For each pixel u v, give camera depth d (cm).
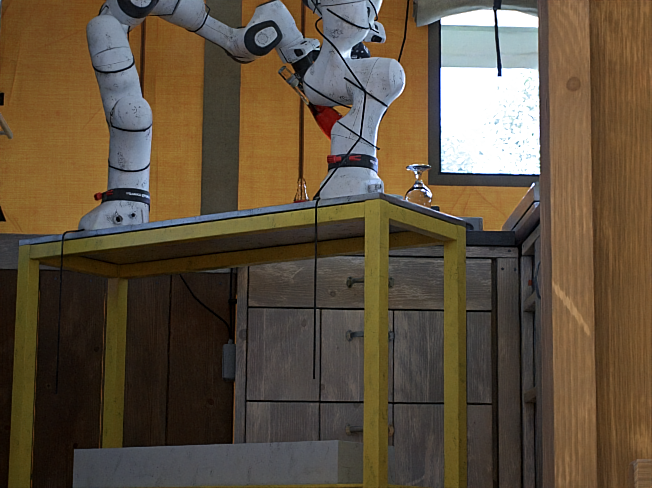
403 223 378.7
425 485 435.2
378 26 456.5
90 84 514.0
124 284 460.0
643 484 99.0
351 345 441.1
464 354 395.3
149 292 494.0
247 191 509.7
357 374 439.8
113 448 413.0
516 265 446.7
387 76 395.4
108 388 454.0
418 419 438.2
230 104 514.1
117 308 456.8
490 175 513.4
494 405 442.8
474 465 436.6
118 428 452.4
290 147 513.0
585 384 111.8
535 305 419.4
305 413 437.3
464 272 399.1
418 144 514.5
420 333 442.4
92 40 442.5
